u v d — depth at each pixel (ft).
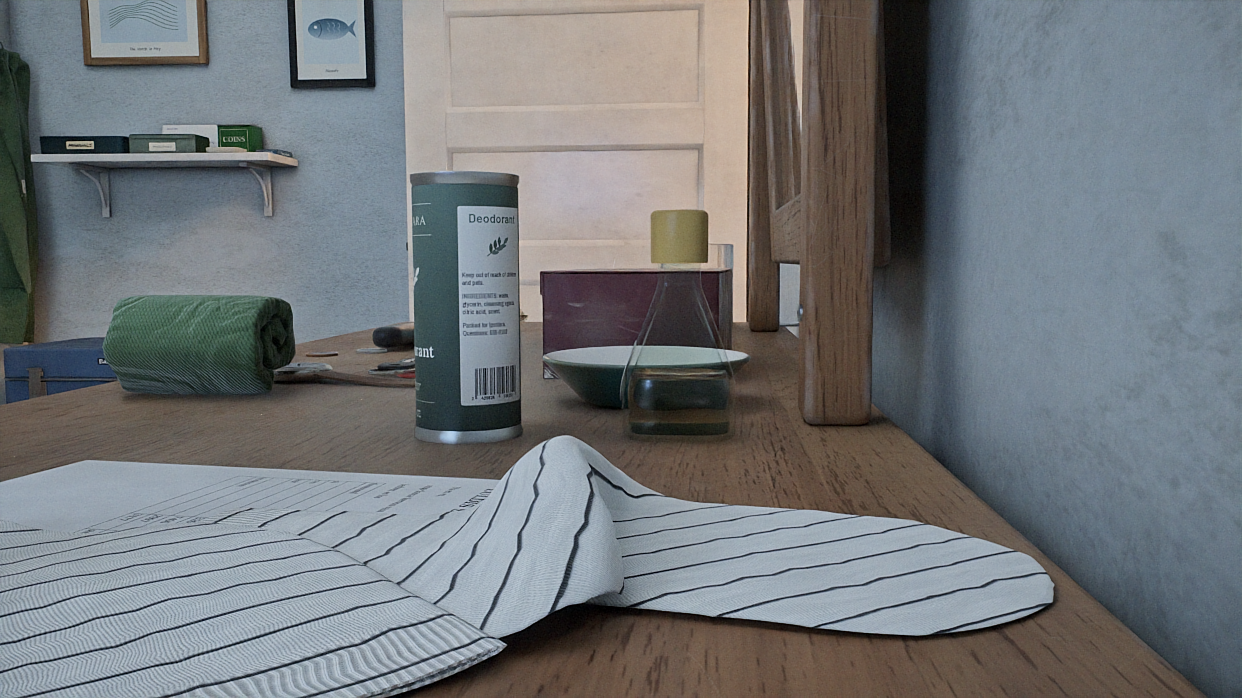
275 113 9.656
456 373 1.377
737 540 0.869
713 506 0.990
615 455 1.297
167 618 0.673
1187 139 0.767
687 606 0.709
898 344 1.911
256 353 1.812
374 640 0.634
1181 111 0.777
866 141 1.470
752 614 0.695
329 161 9.653
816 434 1.447
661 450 1.330
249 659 0.613
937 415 1.586
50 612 0.688
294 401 1.806
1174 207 0.787
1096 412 0.941
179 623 0.665
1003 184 1.238
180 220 9.822
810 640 0.668
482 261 1.371
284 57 9.603
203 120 9.719
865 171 1.474
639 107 8.685
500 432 1.404
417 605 0.685
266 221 9.753
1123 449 0.880
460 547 0.796
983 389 1.323
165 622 0.667
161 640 0.642
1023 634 0.678
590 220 8.838
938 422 1.579
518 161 8.868
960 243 1.446
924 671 0.618
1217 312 0.720
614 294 2.085
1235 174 0.697
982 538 0.909
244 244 9.790
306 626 0.655
